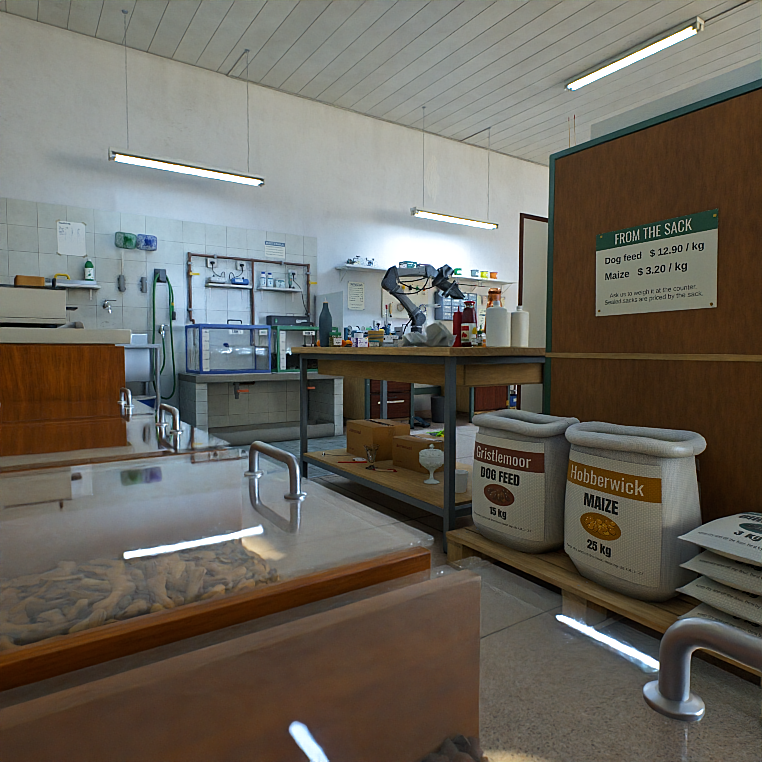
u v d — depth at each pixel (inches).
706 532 53.68
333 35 173.95
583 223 80.52
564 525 70.54
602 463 63.72
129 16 164.23
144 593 15.67
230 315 204.19
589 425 71.26
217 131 198.75
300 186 217.97
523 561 72.58
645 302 72.84
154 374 186.82
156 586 15.14
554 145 267.97
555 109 227.51
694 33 167.24
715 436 66.06
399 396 220.01
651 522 59.26
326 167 223.98
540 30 170.92
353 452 130.72
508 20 165.74
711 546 52.15
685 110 67.87
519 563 71.90
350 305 233.25
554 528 74.01
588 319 80.29
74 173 174.35
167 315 191.70
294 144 215.67
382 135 238.33
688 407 68.63
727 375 64.74
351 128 229.59
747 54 184.56
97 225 178.21
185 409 188.25
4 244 164.63
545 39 175.90
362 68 194.48
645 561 59.73
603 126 78.38
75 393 47.96
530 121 239.64
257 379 187.19
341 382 206.66
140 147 184.72
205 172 175.51
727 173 64.09
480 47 180.69
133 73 182.42
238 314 205.88
